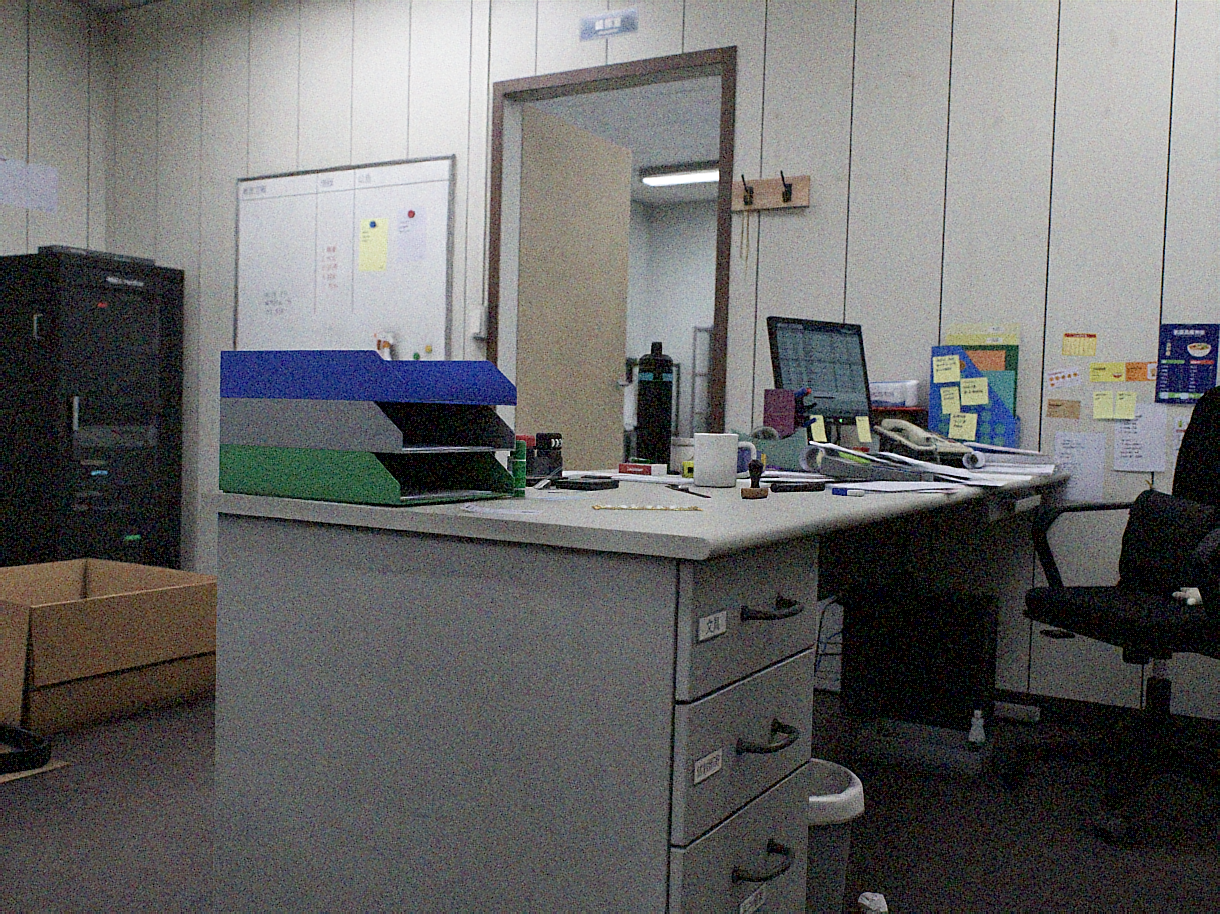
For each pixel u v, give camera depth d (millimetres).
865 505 1729
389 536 1465
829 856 1785
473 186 4348
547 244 4612
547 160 4582
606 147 5000
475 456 1703
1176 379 3135
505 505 1544
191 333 5183
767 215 3739
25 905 1945
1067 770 2874
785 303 3714
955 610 3158
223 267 5065
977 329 3386
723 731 1336
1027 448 3341
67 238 5313
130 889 2020
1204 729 3117
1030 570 3345
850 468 2315
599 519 1381
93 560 3729
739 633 1363
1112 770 2885
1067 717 3297
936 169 3455
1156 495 2775
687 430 9930
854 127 3582
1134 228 3181
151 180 5298
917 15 3473
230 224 5035
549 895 1352
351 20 4643
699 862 1297
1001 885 2146
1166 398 3147
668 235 9978
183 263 5199
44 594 3623
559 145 4657
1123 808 2399
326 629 1526
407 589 1452
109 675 3070
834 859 1793
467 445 1711
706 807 1306
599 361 5035
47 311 4597
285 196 4842
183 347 5213
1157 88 3143
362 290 4633
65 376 4578
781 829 1514
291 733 1565
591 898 1321
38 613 2879
